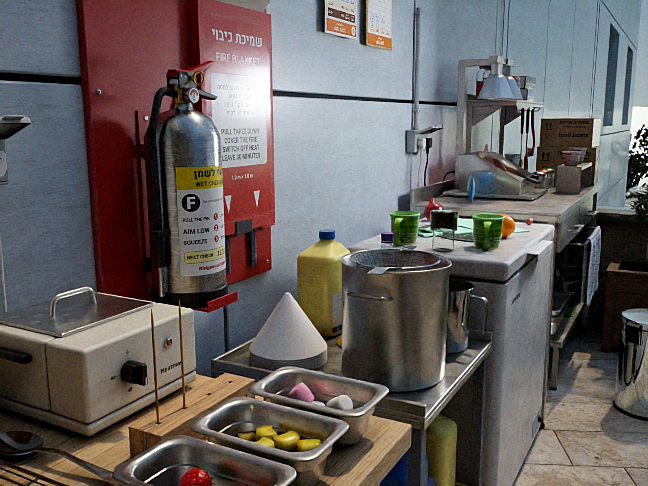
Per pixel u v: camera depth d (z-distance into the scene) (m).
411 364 1.437
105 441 0.865
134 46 1.326
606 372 3.163
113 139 1.299
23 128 1.031
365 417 0.837
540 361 2.388
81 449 0.844
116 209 1.322
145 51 1.354
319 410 0.814
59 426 0.881
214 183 1.306
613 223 3.653
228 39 1.554
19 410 0.918
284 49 1.847
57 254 1.226
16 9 1.109
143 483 0.647
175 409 0.858
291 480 0.653
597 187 3.404
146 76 1.363
